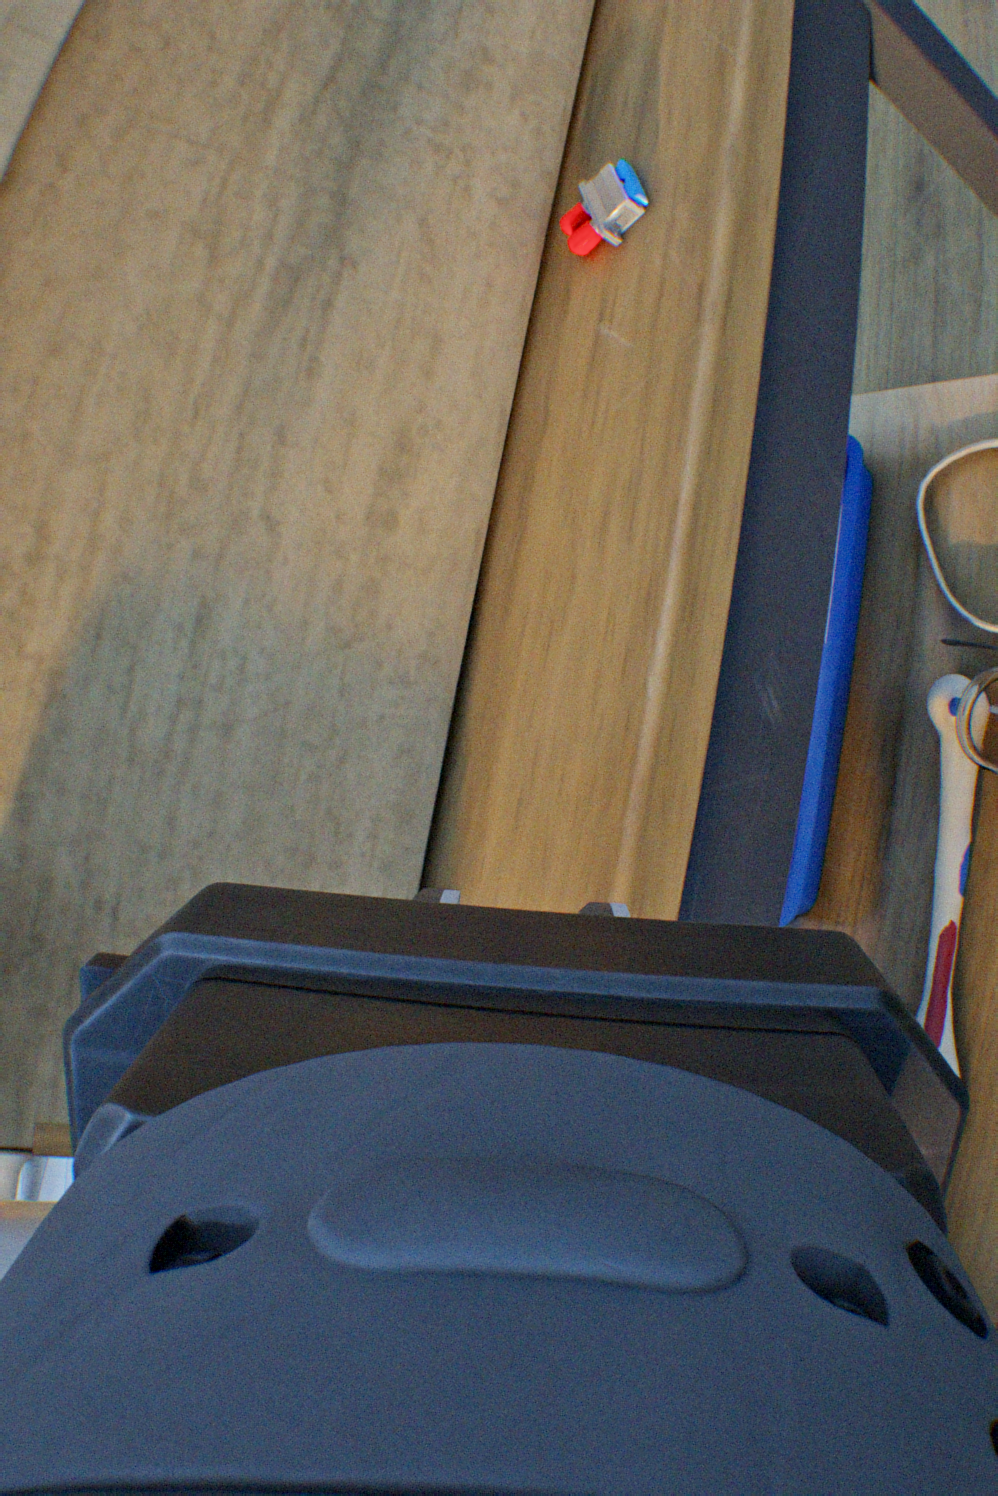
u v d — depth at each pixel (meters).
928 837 0.857
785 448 0.407
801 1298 0.051
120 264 0.293
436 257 0.362
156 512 0.308
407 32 0.346
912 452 0.927
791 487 0.410
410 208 0.354
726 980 0.134
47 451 0.285
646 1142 0.064
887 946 0.866
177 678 0.316
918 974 0.839
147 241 0.297
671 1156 0.063
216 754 0.325
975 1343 0.057
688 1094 0.072
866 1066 0.118
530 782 0.350
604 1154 0.062
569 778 0.337
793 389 0.409
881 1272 0.058
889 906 0.872
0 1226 0.296
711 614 0.330
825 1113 0.106
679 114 0.355
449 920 0.149
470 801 0.370
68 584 0.293
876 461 0.957
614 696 0.329
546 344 0.387
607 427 0.353
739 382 0.334
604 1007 0.130
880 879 0.884
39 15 0.225
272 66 0.315
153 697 0.311
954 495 0.888
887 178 1.255
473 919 0.150
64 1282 0.056
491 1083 0.070
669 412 0.333
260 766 0.335
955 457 0.878
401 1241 0.051
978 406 0.879
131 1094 0.100
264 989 0.128
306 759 0.344
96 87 0.279
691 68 0.354
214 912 0.144
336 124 0.333
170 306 0.304
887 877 0.879
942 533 0.892
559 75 0.392
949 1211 0.768
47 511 0.287
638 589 0.329
